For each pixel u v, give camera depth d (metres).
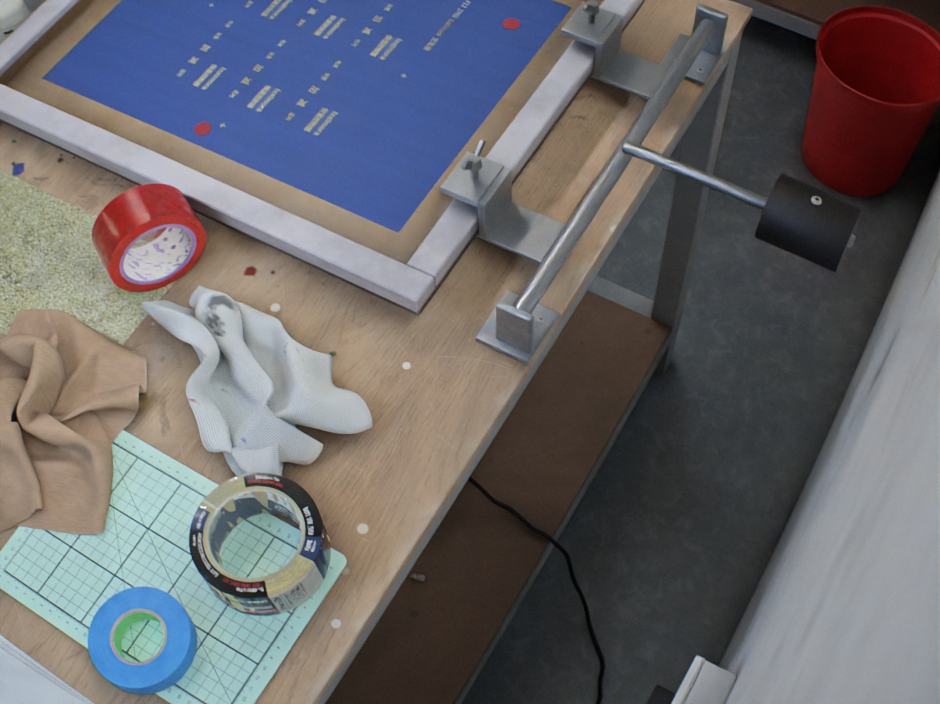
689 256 1.640
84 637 0.896
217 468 0.979
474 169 1.016
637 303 1.838
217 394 1.006
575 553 1.774
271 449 0.951
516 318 0.983
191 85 1.174
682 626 1.707
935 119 2.200
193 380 0.977
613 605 1.728
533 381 1.753
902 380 0.744
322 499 0.962
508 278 1.076
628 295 1.846
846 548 0.588
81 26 1.231
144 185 1.021
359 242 1.059
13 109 1.133
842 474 0.936
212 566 0.879
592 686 1.662
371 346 1.040
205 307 1.013
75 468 0.970
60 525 0.946
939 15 2.179
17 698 0.868
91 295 1.076
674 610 1.721
